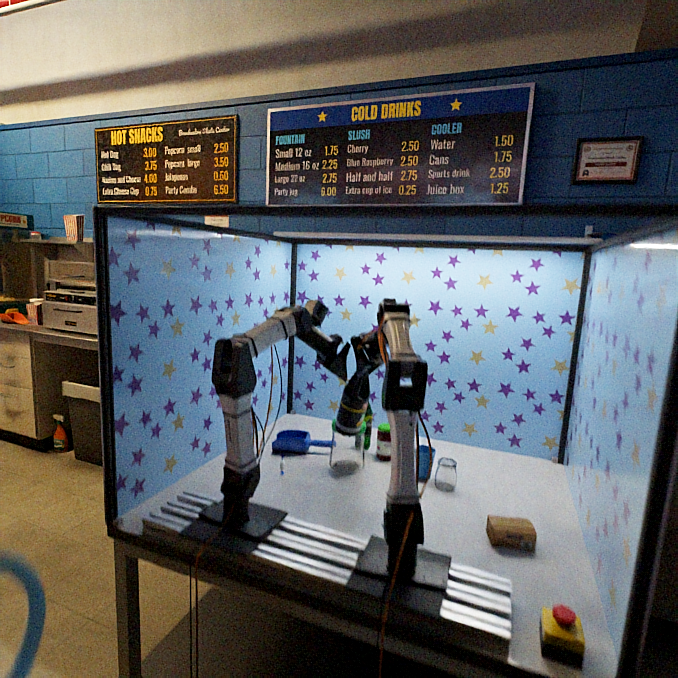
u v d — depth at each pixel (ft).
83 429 9.700
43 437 10.215
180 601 5.983
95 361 11.292
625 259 3.473
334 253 6.170
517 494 4.593
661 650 5.571
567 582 3.302
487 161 7.450
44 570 6.441
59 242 10.664
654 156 6.696
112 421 3.604
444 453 5.542
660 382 2.432
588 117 6.951
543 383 5.397
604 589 3.072
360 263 6.051
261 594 3.256
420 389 3.191
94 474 9.331
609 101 6.820
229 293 5.038
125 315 3.694
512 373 5.513
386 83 8.028
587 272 5.013
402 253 5.821
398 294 5.913
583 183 7.042
